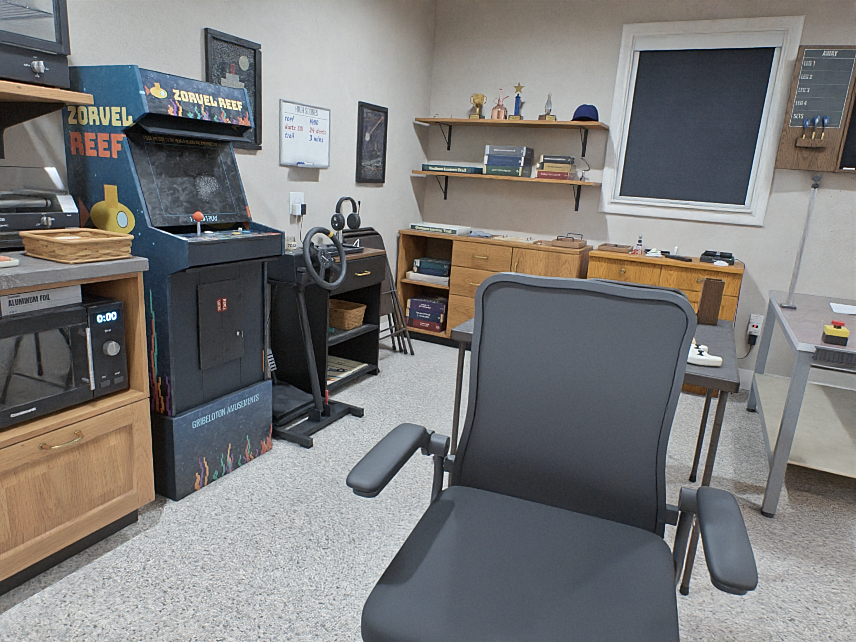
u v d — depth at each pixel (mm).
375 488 974
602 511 1282
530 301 1280
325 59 3215
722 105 3542
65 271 1504
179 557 1816
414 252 4424
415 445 1127
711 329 2174
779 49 3354
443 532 1139
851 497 2465
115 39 2151
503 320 1290
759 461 2741
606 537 1157
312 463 2444
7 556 1521
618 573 1050
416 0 3944
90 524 1722
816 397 2965
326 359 3033
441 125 4349
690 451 2797
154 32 2284
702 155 3641
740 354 3733
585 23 3772
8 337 1473
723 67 3503
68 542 1669
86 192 2020
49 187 2031
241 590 1694
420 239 4476
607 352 1228
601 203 3923
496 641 883
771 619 1722
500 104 3918
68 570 1727
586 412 1239
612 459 1225
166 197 1995
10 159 1908
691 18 3503
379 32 3625
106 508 1762
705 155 3634
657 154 3755
